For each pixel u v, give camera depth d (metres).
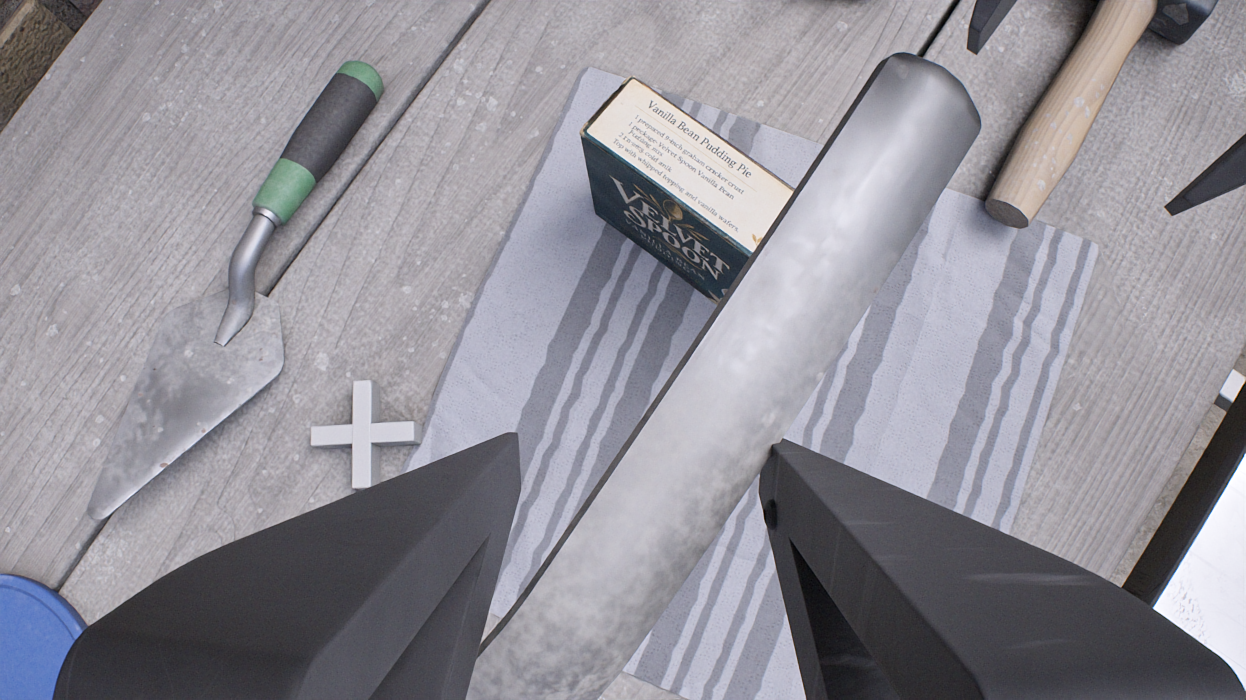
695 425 0.131
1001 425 0.437
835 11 0.488
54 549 0.496
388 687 0.115
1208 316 0.432
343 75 0.496
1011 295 0.447
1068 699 0.067
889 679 0.088
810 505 0.115
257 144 0.522
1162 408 0.428
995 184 0.441
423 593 0.103
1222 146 0.446
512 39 0.511
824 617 0.118
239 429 0.493
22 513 0.503
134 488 0.452
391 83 0.517
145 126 0.535
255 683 0.073
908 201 0.135
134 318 0.513
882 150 0.134
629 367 0.467
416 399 0.482
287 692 0.072
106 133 0.538
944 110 0.135
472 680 0.134
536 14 0.512
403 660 0.117
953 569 0.089
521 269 0.485
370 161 0.510
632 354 0.468
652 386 0.464
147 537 0.489
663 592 0.133
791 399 0.134
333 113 0.487
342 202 0.508
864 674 0.111
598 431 0.464
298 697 0.073
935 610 0.081
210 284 0.510
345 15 0.529
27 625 0.483
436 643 0.119
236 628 0.079
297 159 0.480
